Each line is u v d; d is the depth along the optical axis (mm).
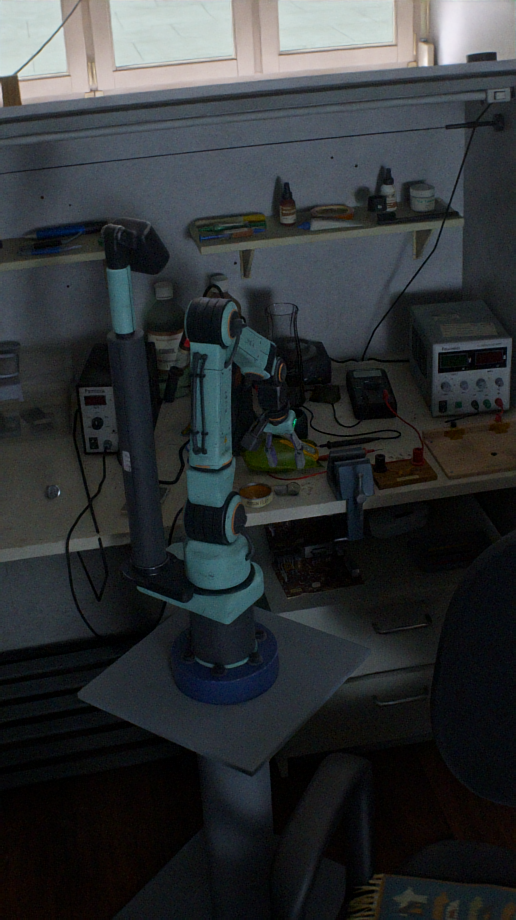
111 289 1677
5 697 2705
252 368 1904
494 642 1720
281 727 1835
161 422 2463
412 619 2460
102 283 2506
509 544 1680
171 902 2305
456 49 5025
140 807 2558
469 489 2192
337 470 2109
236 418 2276
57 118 2042
